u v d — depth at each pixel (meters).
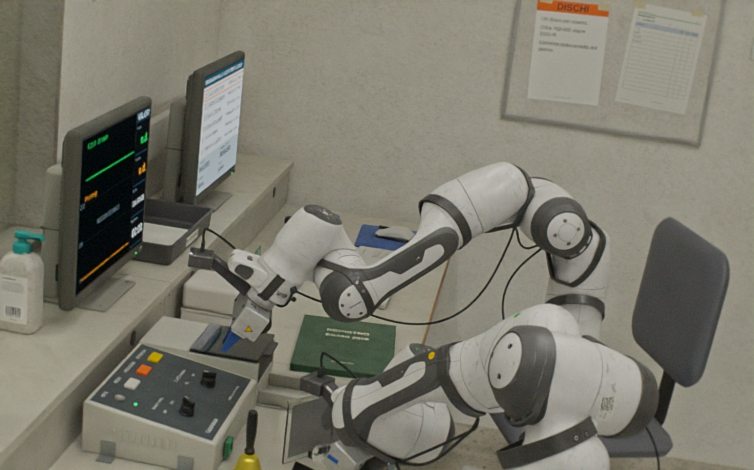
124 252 2.448
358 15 3.572
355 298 2.004
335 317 2.033
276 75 3.665
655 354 3.171
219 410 2.114
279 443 2.161
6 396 1.908
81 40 2.554
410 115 3.622
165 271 2.576
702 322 2.952
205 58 3.553
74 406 2.057
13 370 2.007
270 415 2.269
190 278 2.629
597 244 2.137
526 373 1.352
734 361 3.632
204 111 2.895
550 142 3.565
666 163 3.517
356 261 2.055
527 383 1.351
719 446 3.712
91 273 2.267
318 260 2.069
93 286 2.291
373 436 1.691
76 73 2.556
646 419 1.408
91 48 2.620
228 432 2.084
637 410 1.397
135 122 2.391
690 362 2.985
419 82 3.591
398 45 3.573
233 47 3.667
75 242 2.160
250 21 3.637
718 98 3.440
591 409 1.376
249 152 3.745
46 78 2.446
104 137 2.225
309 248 2.042
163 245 2.589
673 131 3.475
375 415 1.660
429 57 3.566
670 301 3.129
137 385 2.118
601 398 1.374
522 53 3.499
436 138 3.625
